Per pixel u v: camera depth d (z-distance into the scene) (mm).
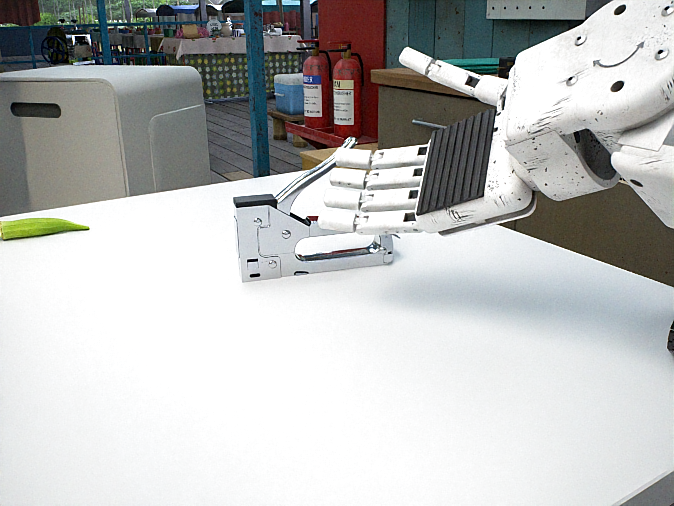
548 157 375
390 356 476
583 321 526
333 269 634
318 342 498
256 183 973
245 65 7938
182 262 664
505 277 616
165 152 1699
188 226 778
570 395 424
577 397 421
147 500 335
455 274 625
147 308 560
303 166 2330
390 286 599
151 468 360
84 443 381
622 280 605
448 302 564
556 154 371
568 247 1296
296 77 5122
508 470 355
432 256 672
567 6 1607
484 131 441
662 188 313
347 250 650
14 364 470
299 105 5200
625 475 348
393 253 681
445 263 652
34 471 357
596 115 323
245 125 6327
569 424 394
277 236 606
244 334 512
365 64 2521
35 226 739
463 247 696
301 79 5133
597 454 366
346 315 542
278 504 332
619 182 1162
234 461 365
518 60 385
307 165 2300
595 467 355
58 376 454
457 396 425
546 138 361
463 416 404
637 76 311
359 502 333
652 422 394
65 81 1560
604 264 644
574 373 450
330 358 475
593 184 380
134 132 1577
